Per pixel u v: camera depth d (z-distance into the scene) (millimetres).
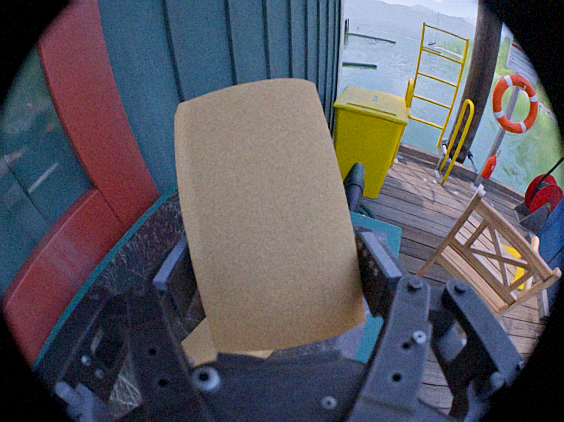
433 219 1665
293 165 91
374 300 80
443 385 785
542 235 1094
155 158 535
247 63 738
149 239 346
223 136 93
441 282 1274
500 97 1129
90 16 176
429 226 1616
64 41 162
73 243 305
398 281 72
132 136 377
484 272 752
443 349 55
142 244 339
